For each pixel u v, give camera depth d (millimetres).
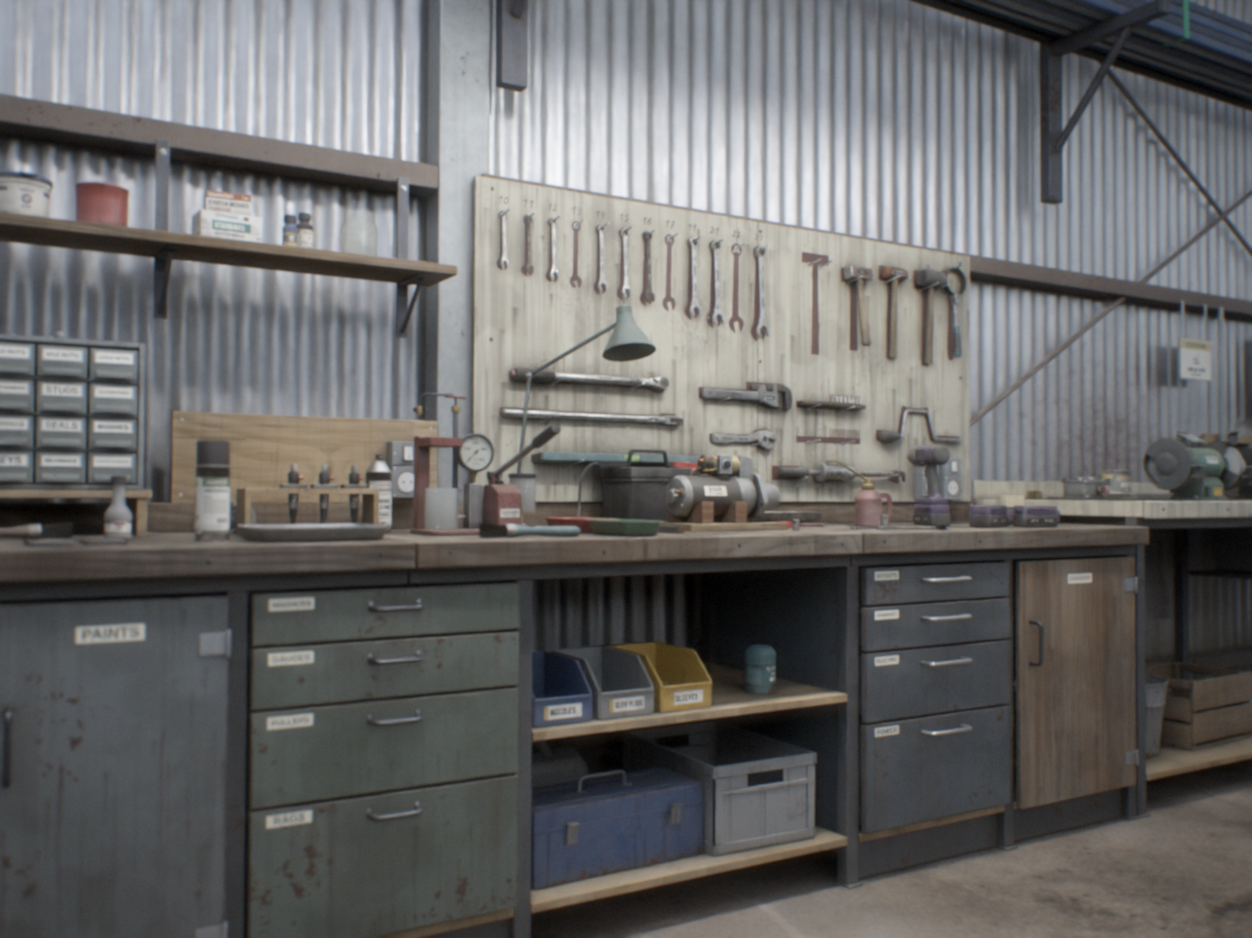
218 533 2168
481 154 3074
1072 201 4578
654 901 2744
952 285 3993
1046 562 3233
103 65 2688
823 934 2544
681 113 3558
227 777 2060
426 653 2240
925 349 3895
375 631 2186
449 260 3019
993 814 3170
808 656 3024
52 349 2327
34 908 1871
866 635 2863
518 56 3089
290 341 2909
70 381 2380
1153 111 4864
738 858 2679
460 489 3024
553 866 2481
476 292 3027
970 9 4021
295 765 2101
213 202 2567
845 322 3723
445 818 2255
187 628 2005
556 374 3116
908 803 2928
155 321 2725
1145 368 4797
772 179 3750
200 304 2794
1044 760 3213
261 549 2054
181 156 2725
